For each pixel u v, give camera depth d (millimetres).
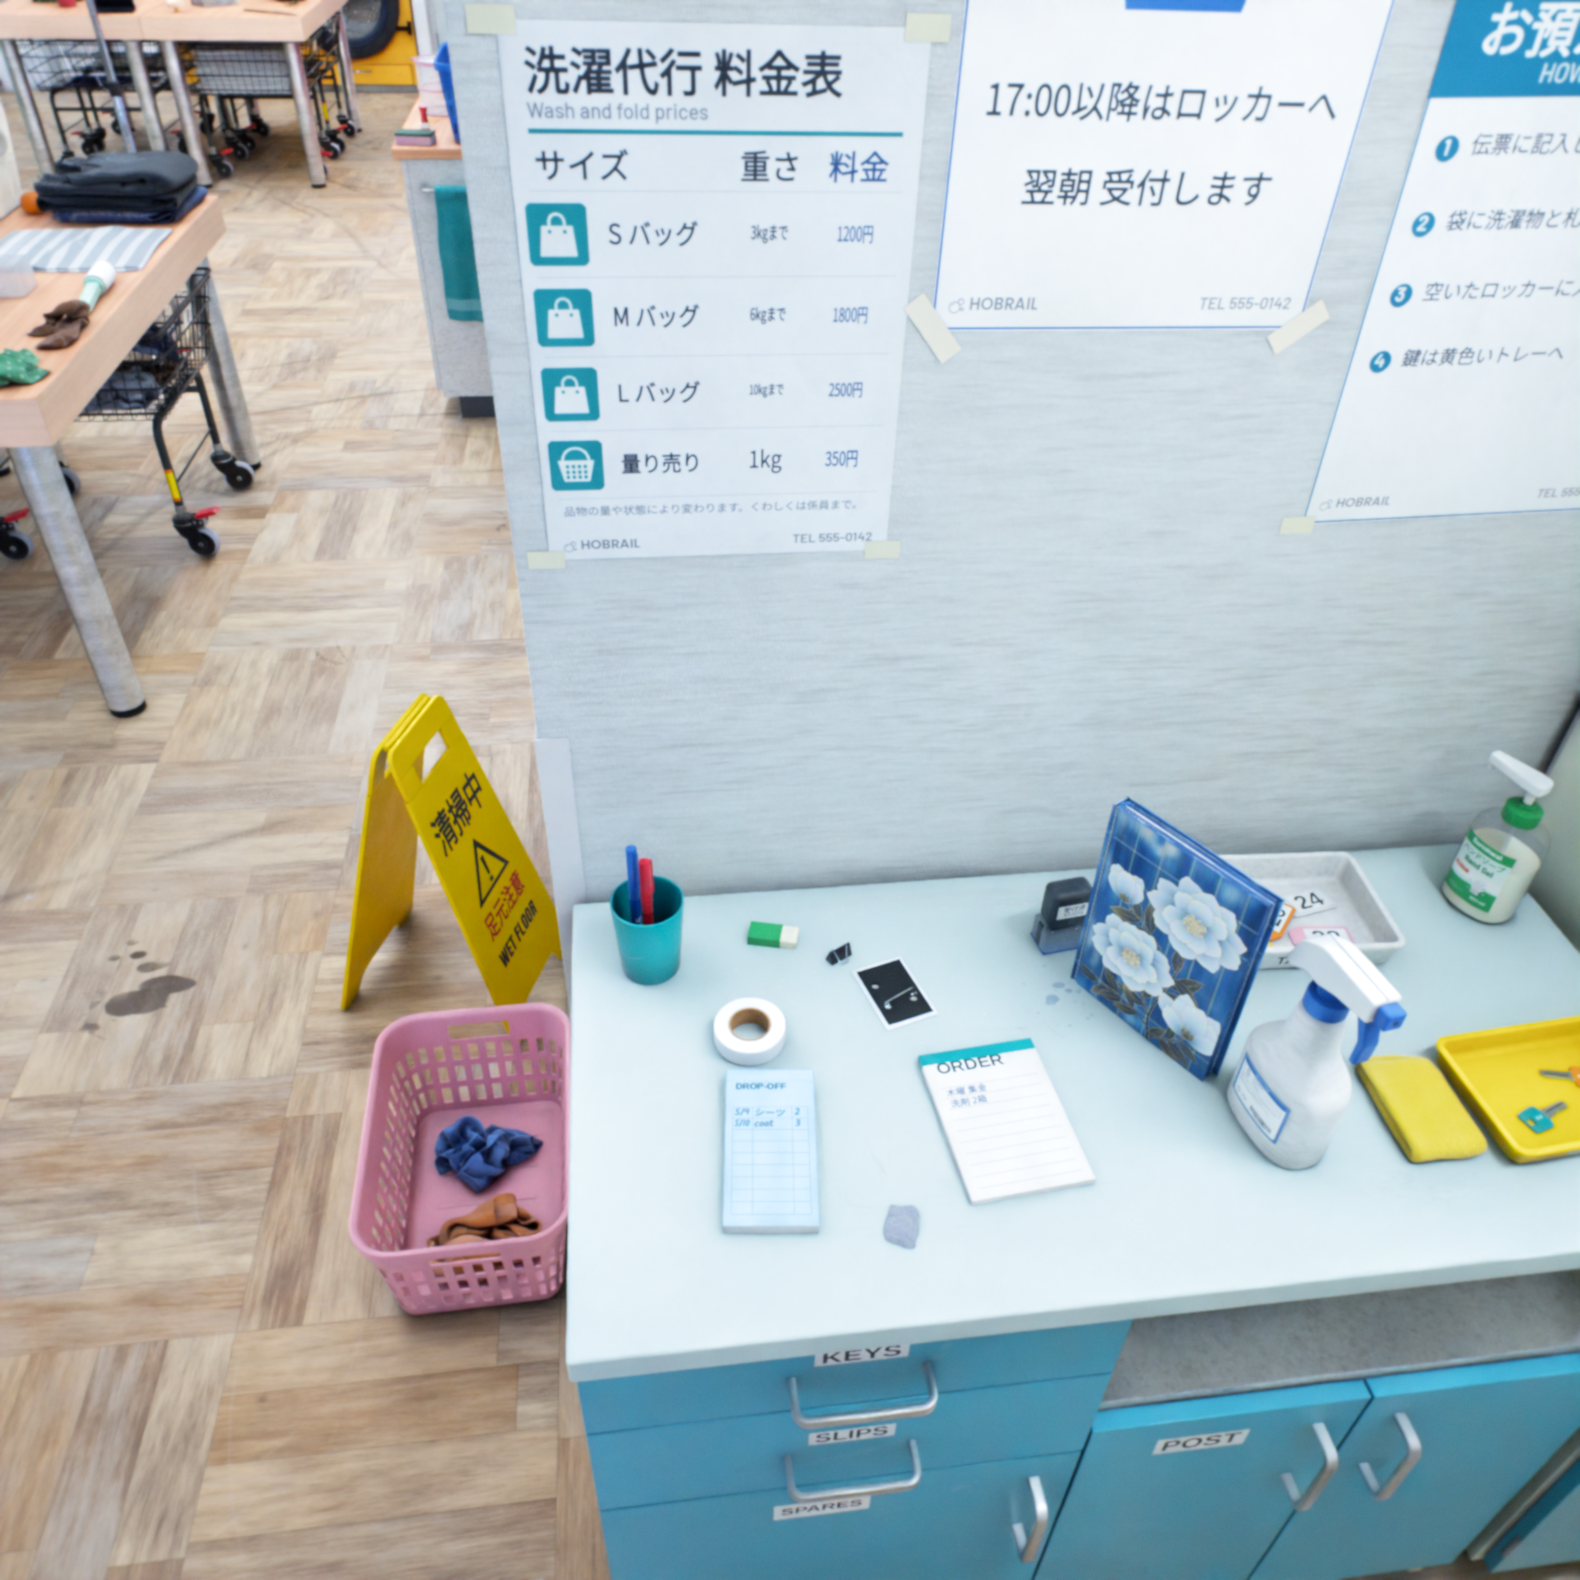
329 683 3014
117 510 3681
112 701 2849
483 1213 1833
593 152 831
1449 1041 1106
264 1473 1615
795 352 933
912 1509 1180
